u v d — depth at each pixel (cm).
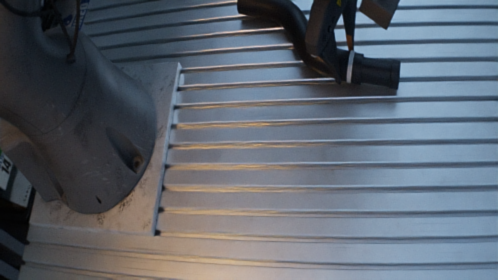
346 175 70.9
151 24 94.2
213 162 77.3
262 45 84.9
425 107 72.2
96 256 75.2
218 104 82.4
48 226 78.8
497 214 63.6
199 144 79.9
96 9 101.8
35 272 76.7
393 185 68.4
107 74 70.3
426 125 71.0
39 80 55.0
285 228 69.7
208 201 74.6
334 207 69.2
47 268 77.8
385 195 68.1
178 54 89.5
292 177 72.9
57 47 59.1
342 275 64.8
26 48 51.3
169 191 77.0
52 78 57.2
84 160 69.4
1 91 51.1
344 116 75.1
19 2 48.7
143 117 77.8
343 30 82.1
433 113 71.5
